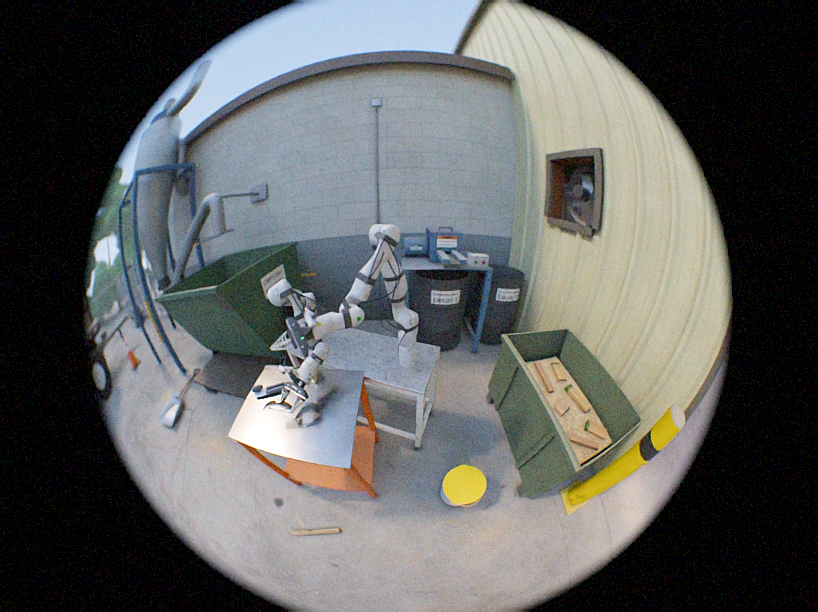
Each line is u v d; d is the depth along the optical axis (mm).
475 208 2256
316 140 1742
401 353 1060
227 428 1174
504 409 1341
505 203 2212
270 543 406
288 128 1584
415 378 1019
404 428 1475
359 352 1201
